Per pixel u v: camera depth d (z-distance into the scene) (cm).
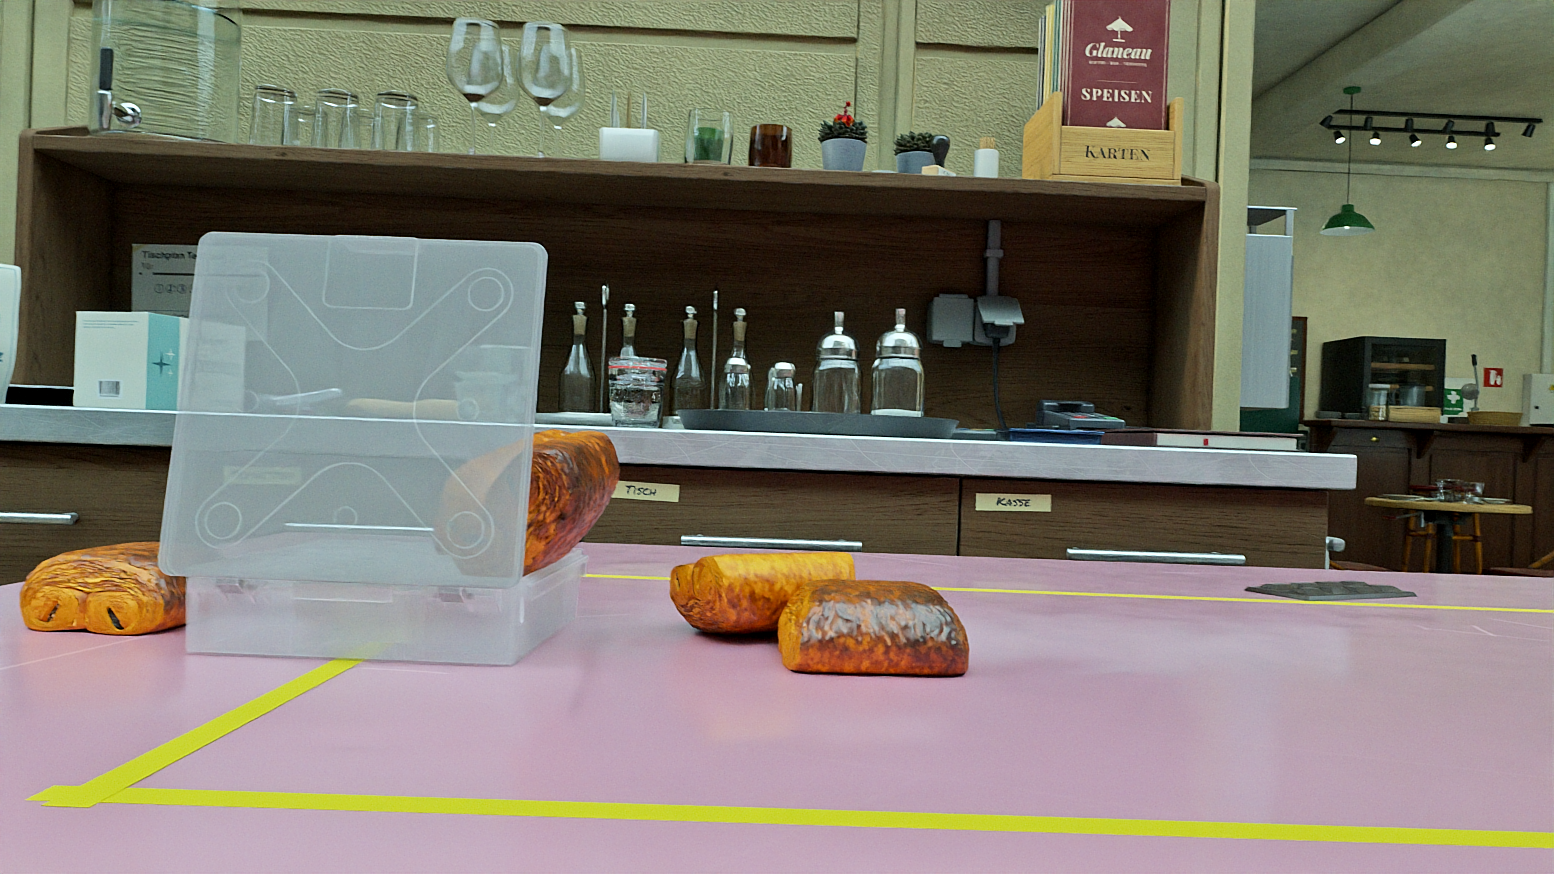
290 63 190.4
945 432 139.2
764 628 62.5
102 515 126.8
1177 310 174.6
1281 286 199.4
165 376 132.8
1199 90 195.7
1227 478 128.8
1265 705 51.4
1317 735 46.1
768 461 127.2
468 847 30.3
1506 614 86.3
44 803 32.5
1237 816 35.4
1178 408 172.8
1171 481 128.6
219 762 37.0
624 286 183.2
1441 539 475.4
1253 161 875.5
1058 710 48.9
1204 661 61.8
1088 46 167.8
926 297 184.7
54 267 165.8
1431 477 647.4
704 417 135.9
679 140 192.4
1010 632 69.1
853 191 167.1
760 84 192.8
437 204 182.2
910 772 38.8
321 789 34.7
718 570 60.2
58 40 189.4
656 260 183.3
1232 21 195.5
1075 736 44.5
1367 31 602.4
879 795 36.1
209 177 174.0
